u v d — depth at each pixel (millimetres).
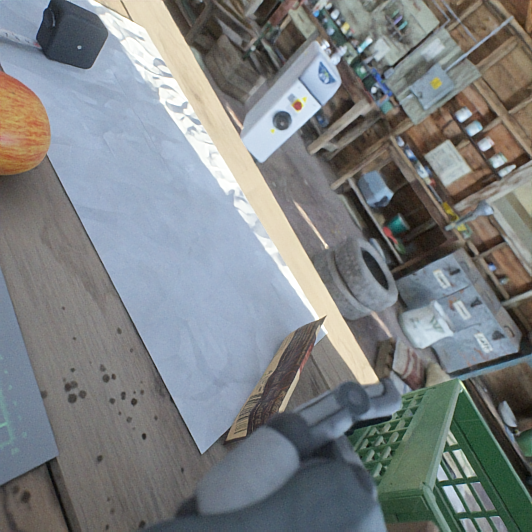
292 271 537
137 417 245
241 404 320
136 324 282
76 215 296
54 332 233
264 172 2737
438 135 3885
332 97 4536
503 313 3373
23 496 180
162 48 614
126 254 312
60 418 210
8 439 185
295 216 2736
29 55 353
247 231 495
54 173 301
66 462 201
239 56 2996
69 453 204
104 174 344
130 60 502
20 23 368
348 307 2274
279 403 276
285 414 138
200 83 661
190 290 348
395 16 3905
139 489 222
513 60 3439
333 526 105
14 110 215
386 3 3910
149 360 275
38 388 210
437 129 3884
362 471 123
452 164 3753
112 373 248
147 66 532
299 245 608
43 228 267
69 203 297
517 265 3604
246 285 424
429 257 4079
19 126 218
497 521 2531
